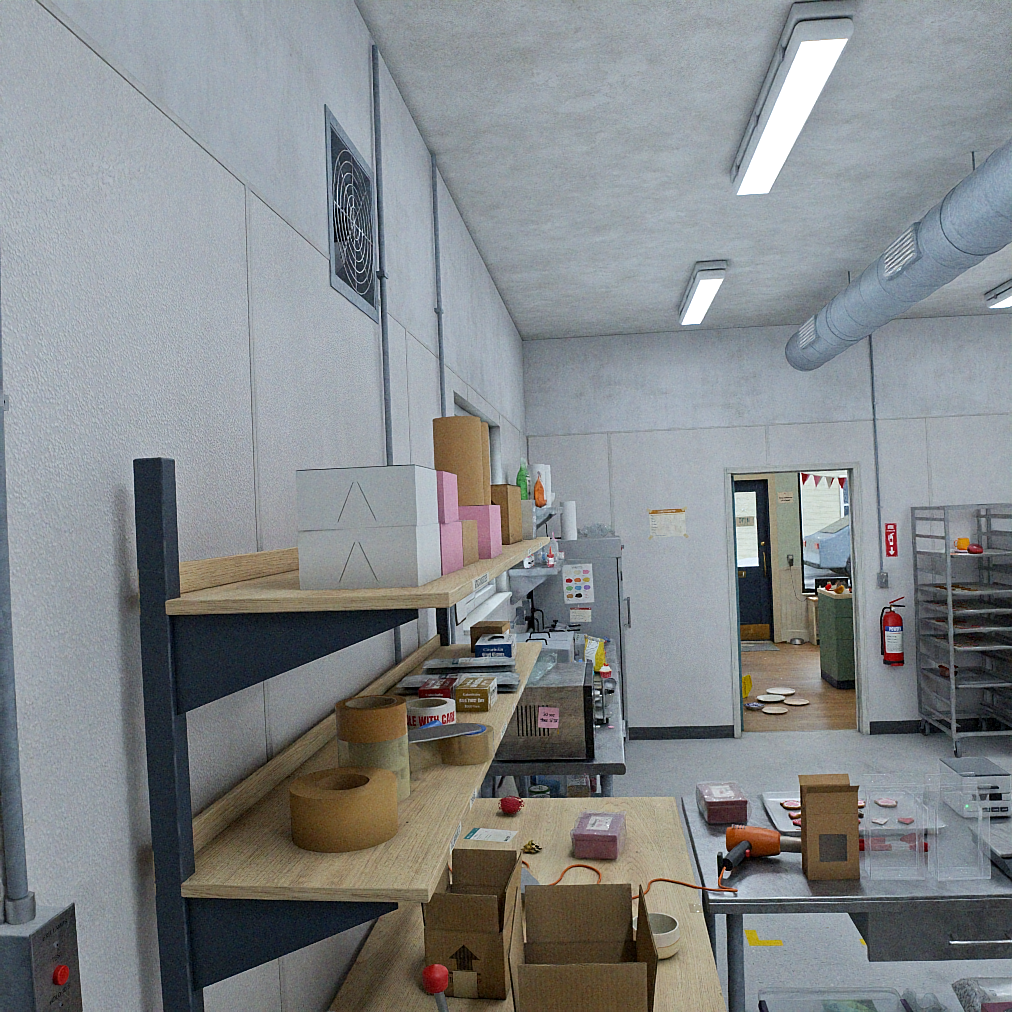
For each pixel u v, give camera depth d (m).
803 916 3.756
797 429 6.681
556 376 6.887
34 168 0.902
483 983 1.655
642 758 6.305
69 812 0.918
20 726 0.847
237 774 1.346
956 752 5.871
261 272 1.534
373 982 1.732
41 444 0.902
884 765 5.832
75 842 0.925
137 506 1.022
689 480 6.772
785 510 11.160
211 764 1.260
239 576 1.287
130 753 1.045
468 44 2.462
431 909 1.668
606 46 2.502
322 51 1.935
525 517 2.592
